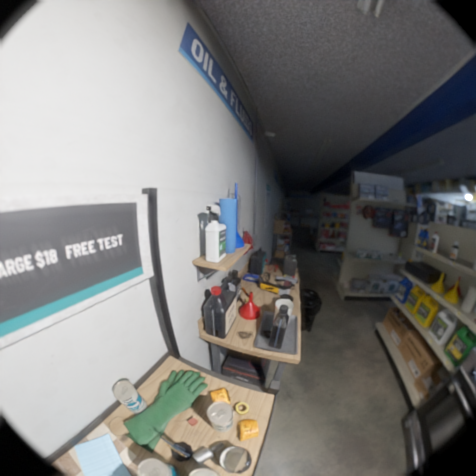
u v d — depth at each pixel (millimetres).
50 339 125
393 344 874
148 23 186
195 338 694
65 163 178
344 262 2382
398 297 1069
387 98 748
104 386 200
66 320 174
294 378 968
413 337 654
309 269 3531
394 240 1959
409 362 550
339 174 3520
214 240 627
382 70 491
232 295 801
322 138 2076
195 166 624
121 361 283
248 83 1074
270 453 326
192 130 563
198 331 724
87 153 219
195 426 210
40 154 123
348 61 566
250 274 1457
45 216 139
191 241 649
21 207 96
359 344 1175
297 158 3362
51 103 106
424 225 1413
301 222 10360
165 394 289
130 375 296
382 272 2101
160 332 461
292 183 7541
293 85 1026
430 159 1343
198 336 723
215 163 788
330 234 4971
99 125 225
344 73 701
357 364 932
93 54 125
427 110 481
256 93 1224
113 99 232
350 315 1721
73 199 189
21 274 92
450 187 1529
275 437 447
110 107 234
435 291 574
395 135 1071
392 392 459
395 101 725
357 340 1243
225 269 602
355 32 307
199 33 404
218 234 630
